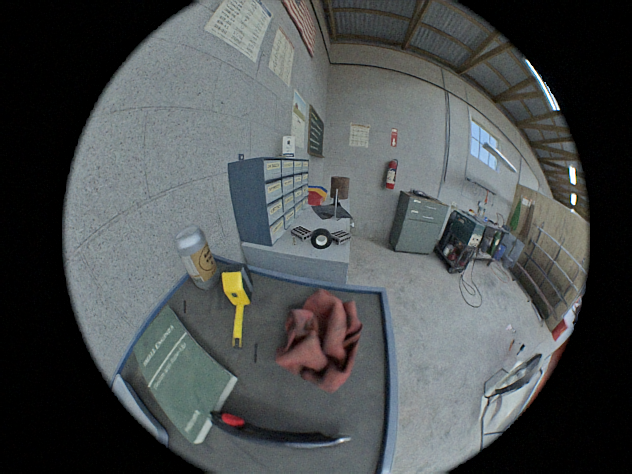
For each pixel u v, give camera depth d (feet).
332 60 3.271
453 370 1.337
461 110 2.972
